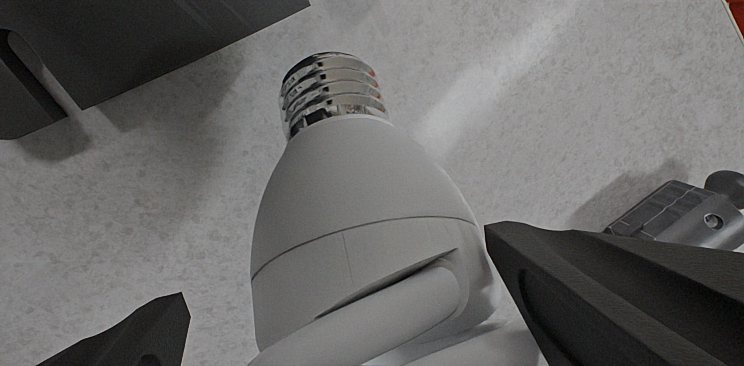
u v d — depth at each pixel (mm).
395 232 63
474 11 163
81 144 144
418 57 163
